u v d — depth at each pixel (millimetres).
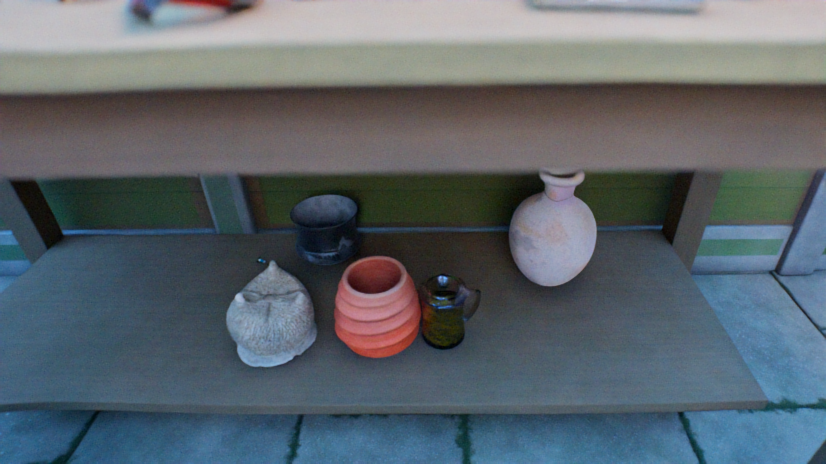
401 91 379
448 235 1268
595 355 935
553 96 381
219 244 1250
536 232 985
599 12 381
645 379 887
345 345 964
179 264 1184
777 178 1256
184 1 365
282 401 860
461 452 974
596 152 407
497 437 1000
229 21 375
